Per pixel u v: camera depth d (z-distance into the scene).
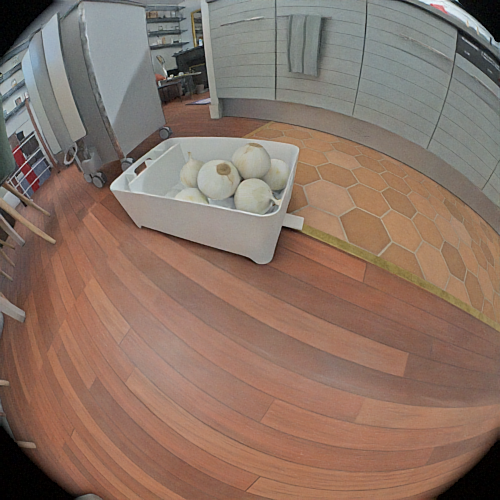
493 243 0.357
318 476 0.102
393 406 0.168
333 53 0.437
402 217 0.447
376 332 0.268
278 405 0.209
